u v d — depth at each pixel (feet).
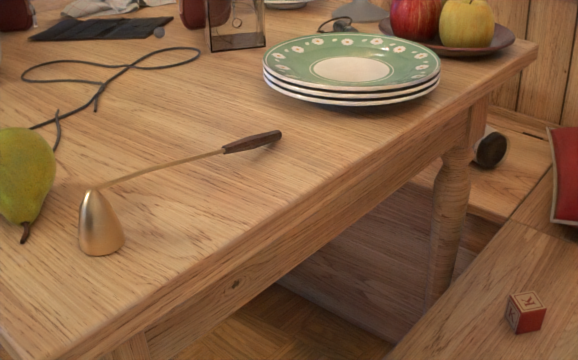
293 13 3.125
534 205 3.217
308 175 1.569
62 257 1.271
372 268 4.160
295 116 1.906
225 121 1.886
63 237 1.339
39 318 1.095
